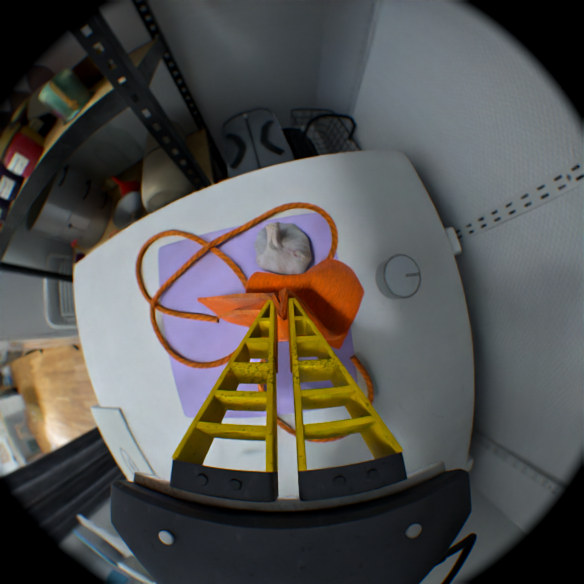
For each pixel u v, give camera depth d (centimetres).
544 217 9.3
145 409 21.8
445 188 26.9
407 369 21.2
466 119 14.4
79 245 49.4
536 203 9.6
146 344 22.6
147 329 22.7
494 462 16.6
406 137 29.9
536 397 11.5
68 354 108.7
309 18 19.4
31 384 108.5
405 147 32.0
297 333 12.3
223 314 15.9
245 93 47.8
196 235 23.4
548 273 10.6
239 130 48.3
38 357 110.5
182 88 36.0
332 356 9.3
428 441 20.0
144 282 23.2
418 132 26.0
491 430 20.9
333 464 20.5
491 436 20.3
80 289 23.8
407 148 31.6
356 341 21.8
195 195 23.9
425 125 23.2
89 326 23.2
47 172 14.1
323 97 52.1
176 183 42.6
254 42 27.2
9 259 24.0
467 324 21.2
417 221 22.6
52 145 11.3
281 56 34.4
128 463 20.4
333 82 40.9
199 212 23.7
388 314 21.9
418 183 23.1
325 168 23.6
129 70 9.4
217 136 65.2
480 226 21.3
